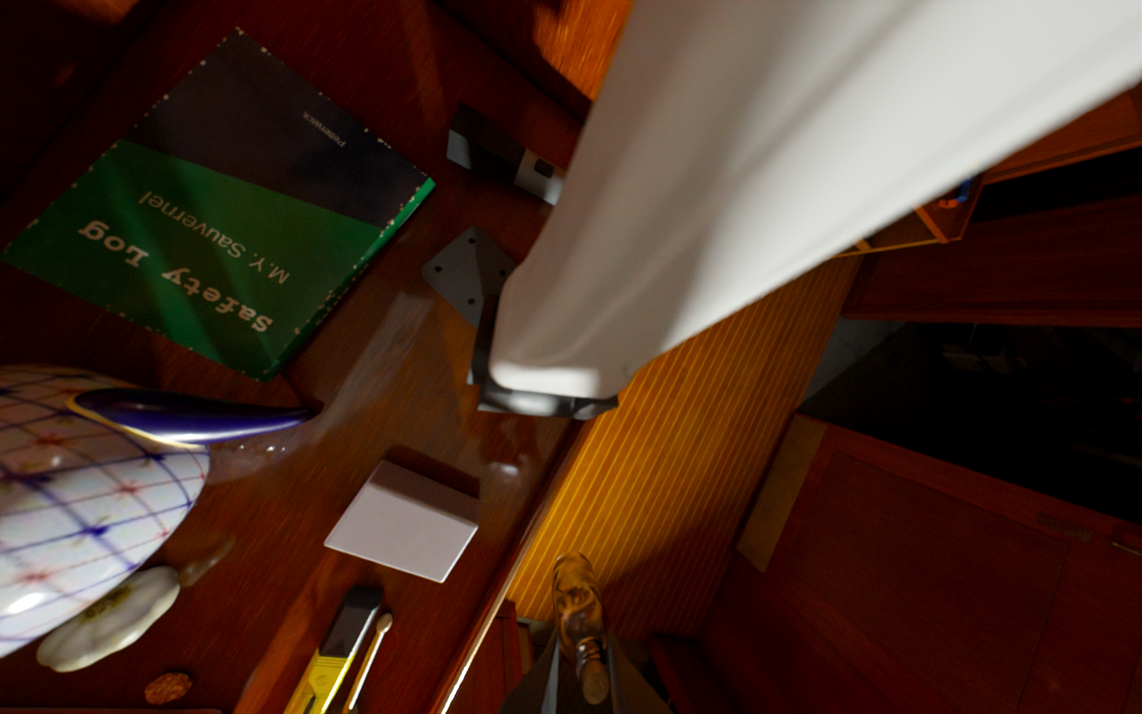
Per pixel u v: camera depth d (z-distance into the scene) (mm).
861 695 1050
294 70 216
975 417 2353
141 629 183
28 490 116
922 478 1152
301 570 237
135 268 186
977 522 999
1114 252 1063
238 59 195
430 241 251
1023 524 930
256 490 224
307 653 241
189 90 188
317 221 213
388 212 227
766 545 1471
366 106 231
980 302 1289
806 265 53
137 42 191
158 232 188
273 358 210
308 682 226
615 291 61
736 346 1531
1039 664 810
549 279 77
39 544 117
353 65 227
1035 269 1202
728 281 54
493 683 932
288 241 209
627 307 63
